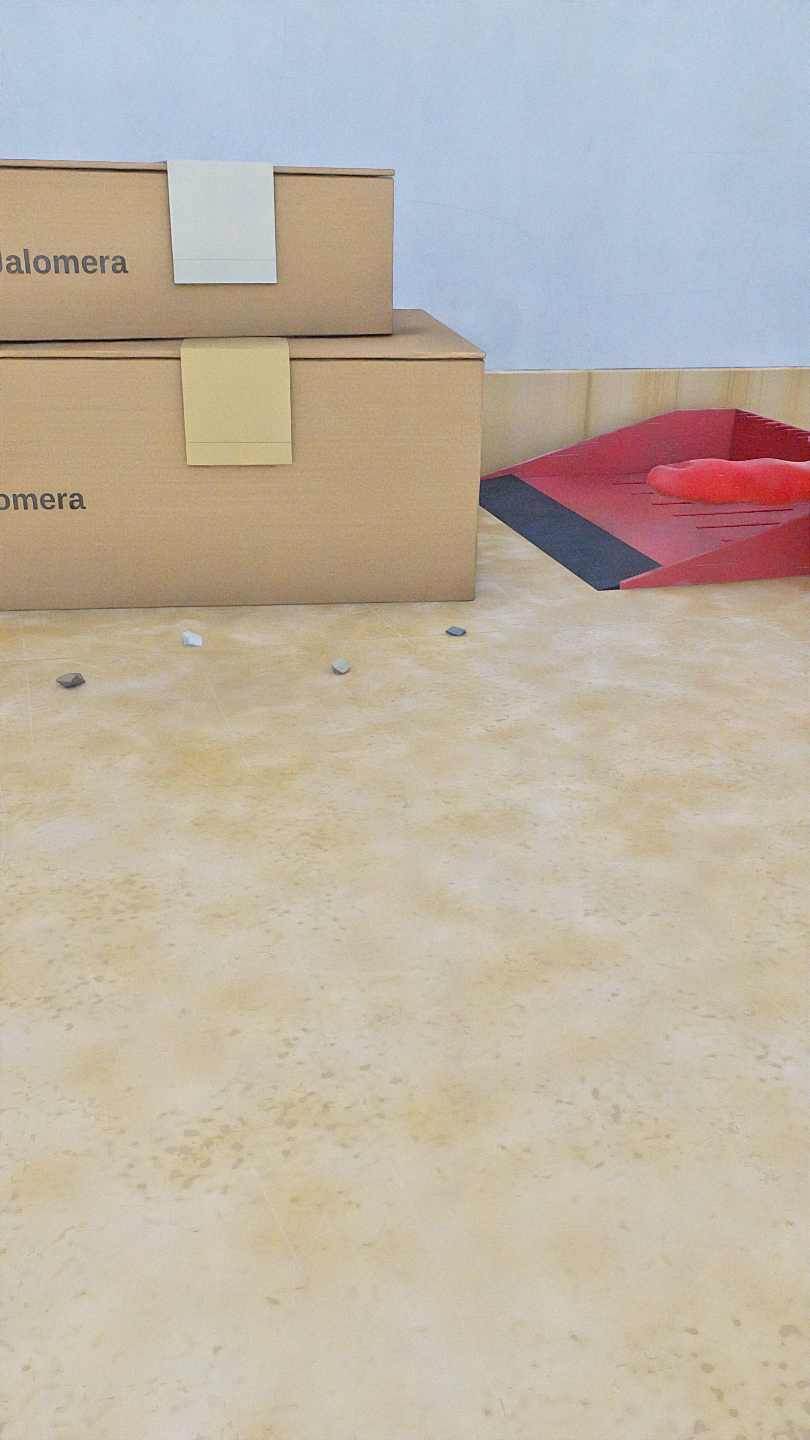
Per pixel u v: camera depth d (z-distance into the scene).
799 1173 0.245
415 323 0.652
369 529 0.566
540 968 0.308
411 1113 0.259
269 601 0.574
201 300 0.551
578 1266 0.222
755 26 0.768
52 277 0.526
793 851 0.366
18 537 0.547
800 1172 0.245
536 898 0.339
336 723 0.449
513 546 0.681
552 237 0.793
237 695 0.472
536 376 0.817
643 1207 0.236
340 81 0.726
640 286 0.819
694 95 0.776
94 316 0.538
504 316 0.807
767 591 0.611
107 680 0.484
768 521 0.731
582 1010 0.293
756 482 0.544
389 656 0.515
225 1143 0.250
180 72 0.705
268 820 0.378
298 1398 0.197
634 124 0.775
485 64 0.740
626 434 0.837
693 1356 0.206
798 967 0.311
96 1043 0.278
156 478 0.543
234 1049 0.277
